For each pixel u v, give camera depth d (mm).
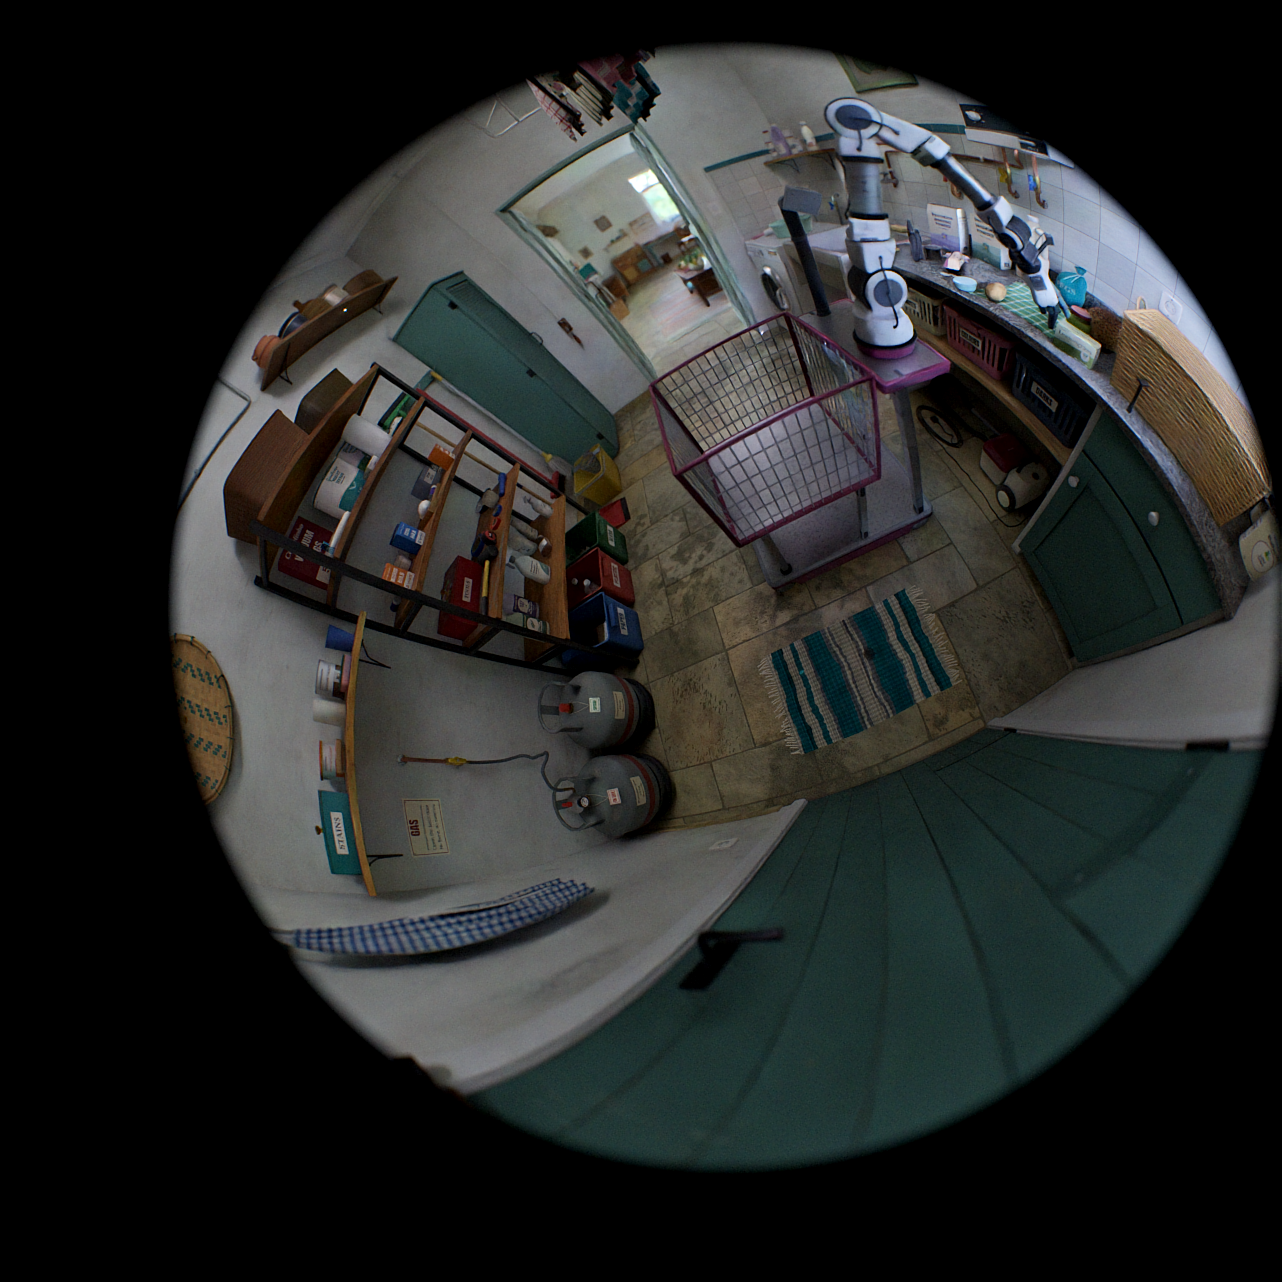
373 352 682
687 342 2646
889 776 1026
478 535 1230
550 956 282
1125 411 260
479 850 734
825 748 1215
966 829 390
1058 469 956
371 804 467
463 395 1341
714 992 208
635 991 212
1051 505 699
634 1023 150
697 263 2237
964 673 1060
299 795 236
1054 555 783
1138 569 390
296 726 316
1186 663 183
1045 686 879
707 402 2144
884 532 1206
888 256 362
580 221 3286
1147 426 223
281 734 251
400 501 920
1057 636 897
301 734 325
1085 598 667
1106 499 442
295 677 359
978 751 758
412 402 988
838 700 1246
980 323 731
